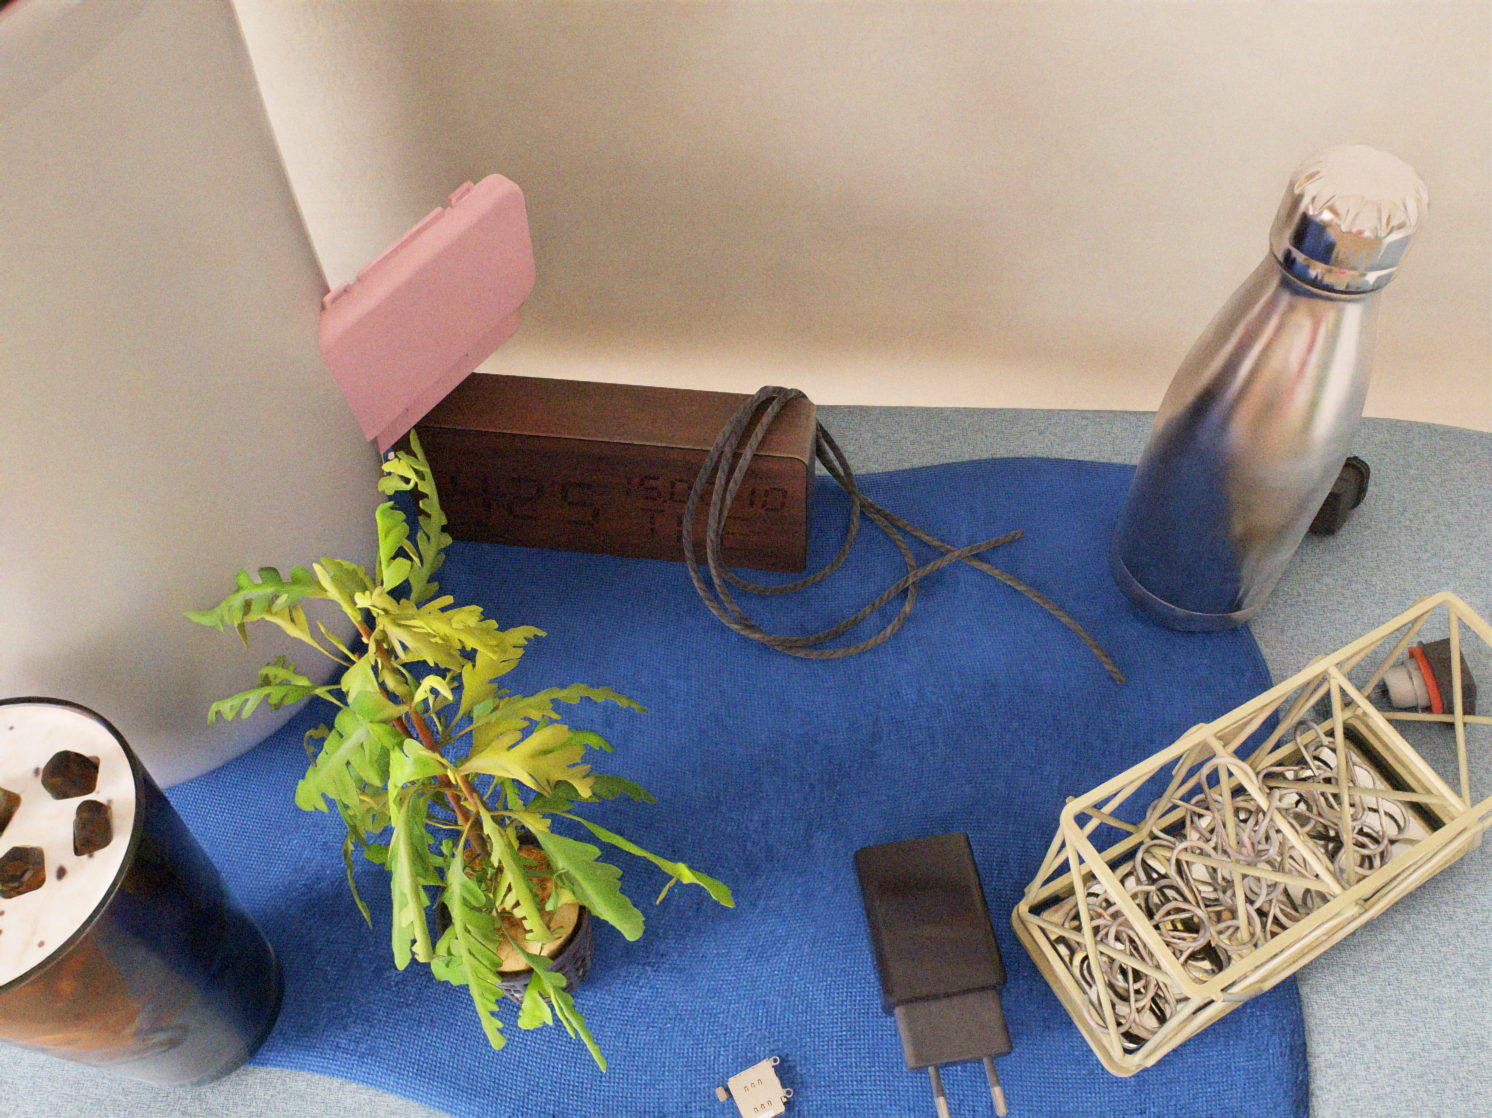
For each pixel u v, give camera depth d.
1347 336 0.372
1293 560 0.523
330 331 0.381
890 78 0.490
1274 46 0.469
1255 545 0.438
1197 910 0.398
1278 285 0.373
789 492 0.478
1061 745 0.471
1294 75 0.479
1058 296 0.581
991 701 0.483
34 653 0.330
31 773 0.311
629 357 0.629
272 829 0.457
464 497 0.511
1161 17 0.462
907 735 0.475
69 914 0.287
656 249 0.570
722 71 0.491
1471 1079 0.391
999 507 0.543
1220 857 0.414
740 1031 0.407
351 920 0.434
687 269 0.579
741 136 0.517
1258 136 0.503
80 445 0.295
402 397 0.433
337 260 0.583
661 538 0.515
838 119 0.507
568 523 0.516
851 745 0.473
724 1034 0.407
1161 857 0.427
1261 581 0.461
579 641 0.506
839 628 0.502
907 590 0.517
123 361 0.292
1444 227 0.535
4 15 0.232
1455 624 0.397
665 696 0.489
